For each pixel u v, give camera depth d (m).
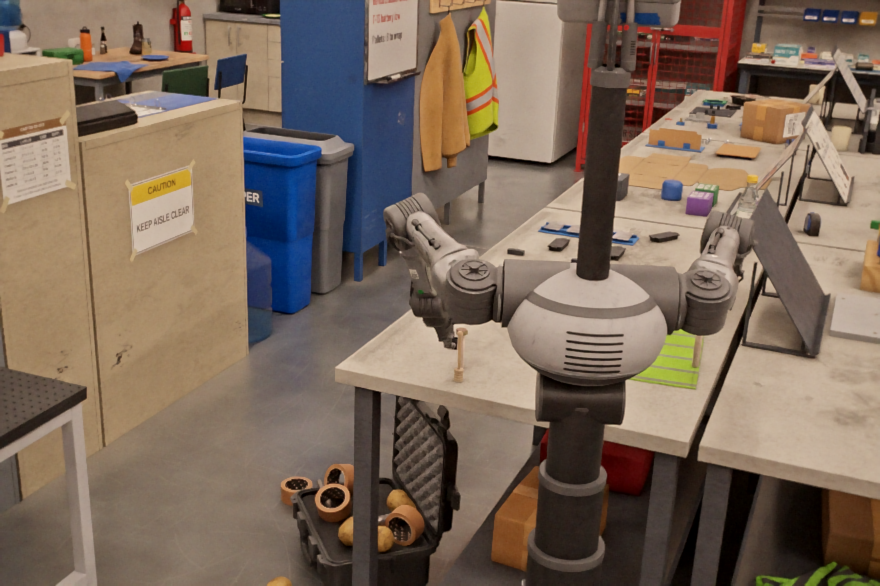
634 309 1.599
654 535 2.091
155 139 3.625
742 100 5.691
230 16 8.799
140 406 3.798
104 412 3.611
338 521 3.036
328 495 3.077
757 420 2.080
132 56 7.546
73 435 2.465
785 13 7.730
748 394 2.194
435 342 2.397
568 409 1.701
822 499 3.062
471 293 1.652
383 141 5.337
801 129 4.817
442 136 5.816
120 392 3.677
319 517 3.052
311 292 5.192
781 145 4.718
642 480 3.083
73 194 3.291
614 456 3.057
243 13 9.033
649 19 1.520
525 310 1.634
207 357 4.155
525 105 7.901
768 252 2.445
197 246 3.965
